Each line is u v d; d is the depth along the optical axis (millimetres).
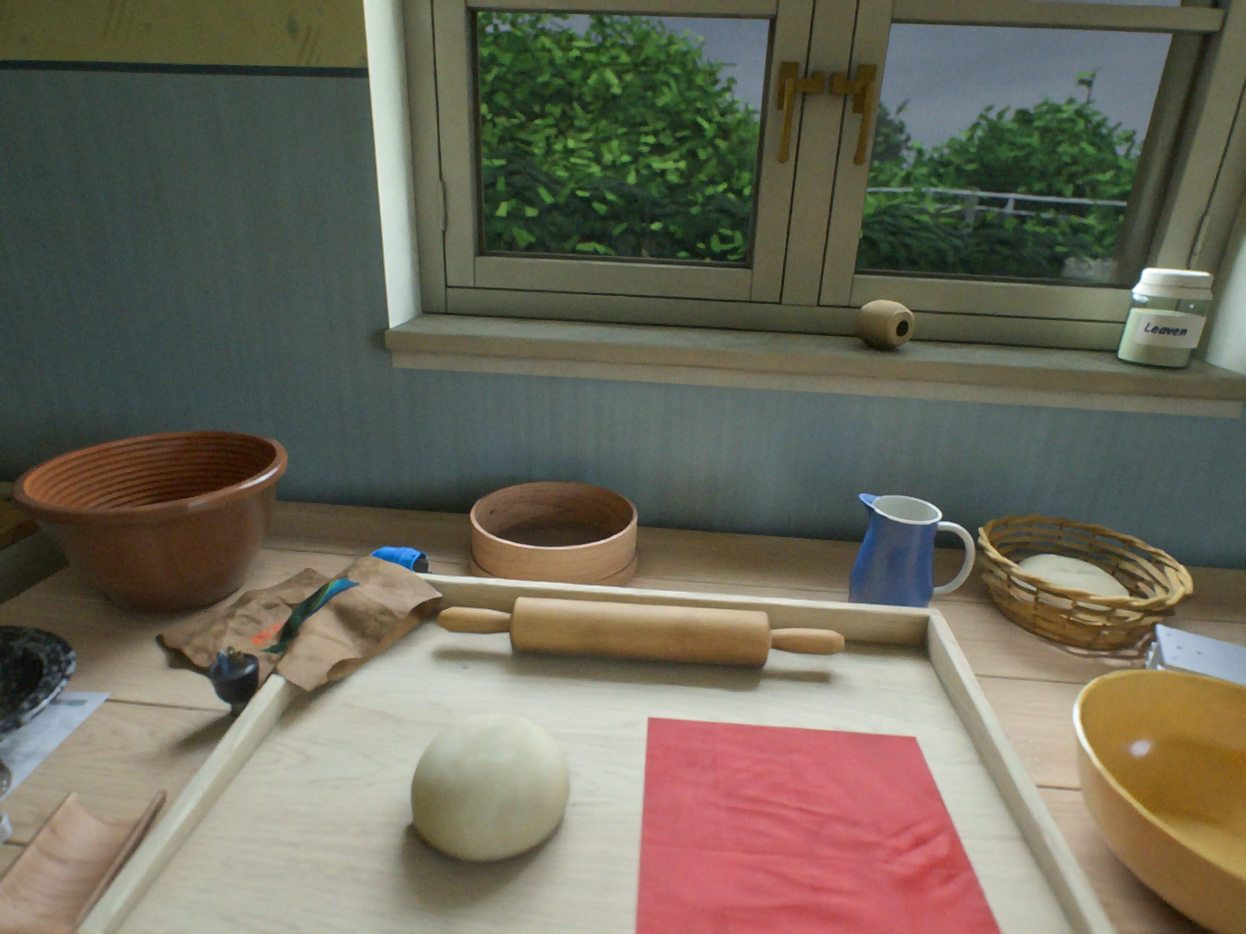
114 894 459
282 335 1051
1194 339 951
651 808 563
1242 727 607
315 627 705
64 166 987
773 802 573
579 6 982
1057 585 798
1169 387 943
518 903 484
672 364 990
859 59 972
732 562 996
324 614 729
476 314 1148
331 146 948
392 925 466
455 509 1133
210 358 1074
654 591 794
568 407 1055
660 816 556
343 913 472
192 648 740
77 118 962
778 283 1090
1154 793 608
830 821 558
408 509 1140
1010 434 1014
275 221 991
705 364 985
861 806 572
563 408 1056
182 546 758
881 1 945
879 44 964
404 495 1132
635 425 1056
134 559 745
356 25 893
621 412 1051
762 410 1032
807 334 1107
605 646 721
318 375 1069
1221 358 1016
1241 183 987
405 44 1013
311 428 1102
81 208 1007
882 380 1002
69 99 953
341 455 1115
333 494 1142
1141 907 520
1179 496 1026
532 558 856
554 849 525
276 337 1053
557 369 1036
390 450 1105
